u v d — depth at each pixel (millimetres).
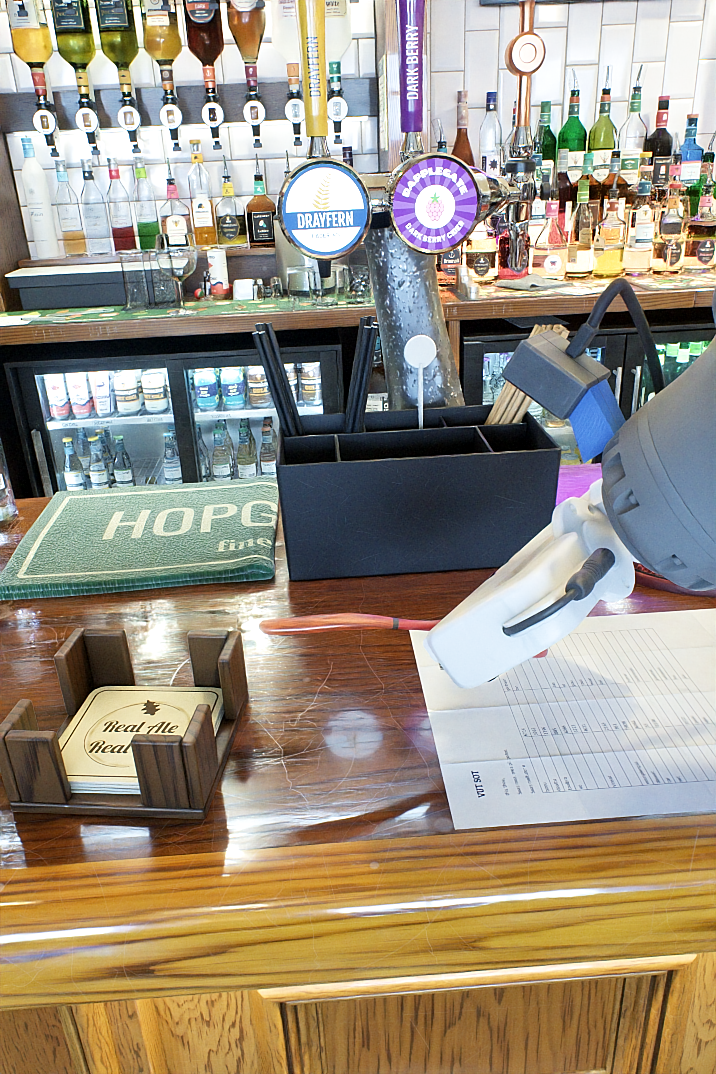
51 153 2385
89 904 411
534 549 461
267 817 458
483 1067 649
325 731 524
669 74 2461
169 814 458
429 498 686
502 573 449
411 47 813
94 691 549
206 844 441
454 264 2363
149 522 825
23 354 2236
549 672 573
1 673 602
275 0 2209
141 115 2402
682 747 495
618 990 614
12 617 678
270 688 570
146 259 2472
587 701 541
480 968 434
